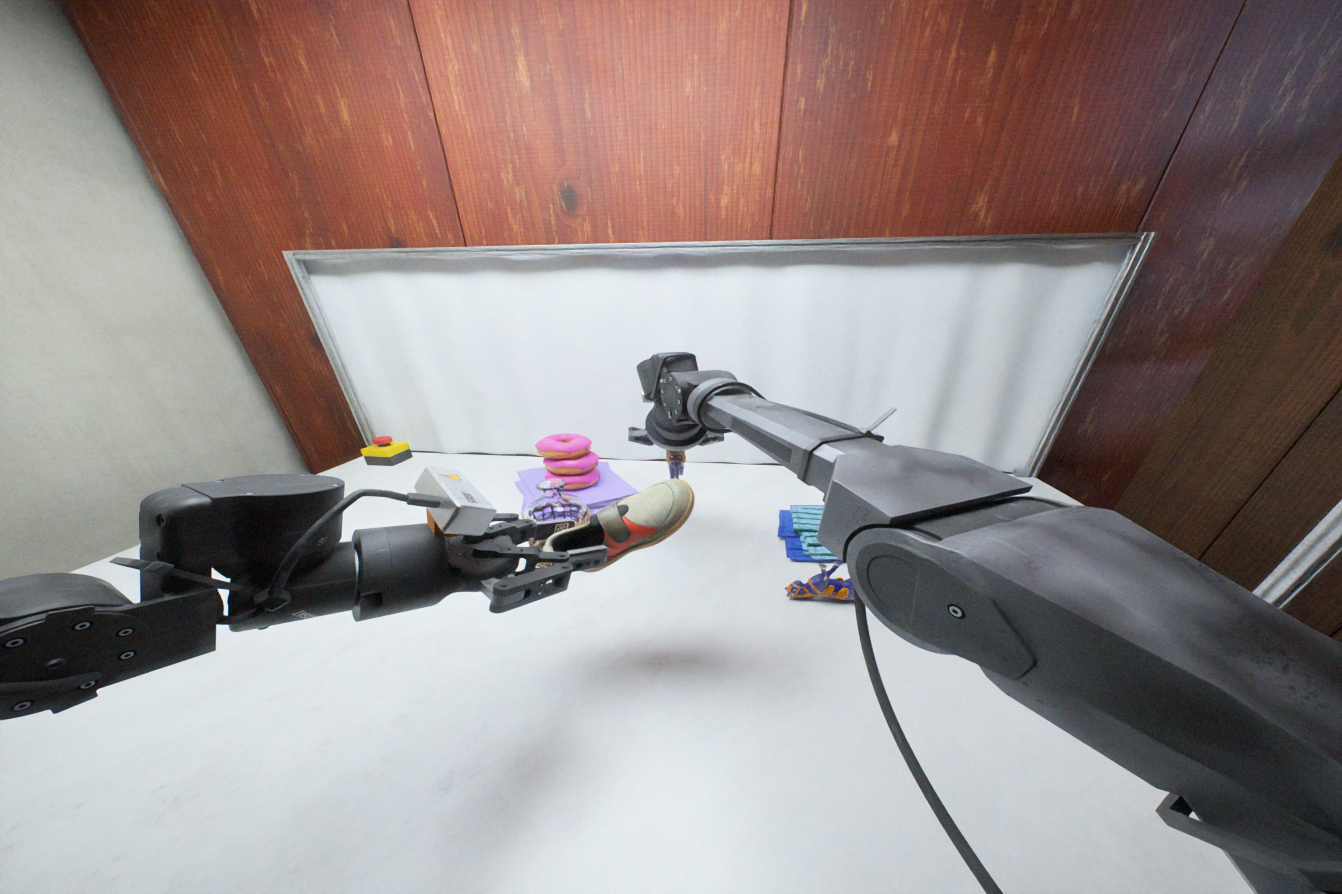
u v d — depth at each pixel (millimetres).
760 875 272
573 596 537
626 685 410
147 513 197
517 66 699
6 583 180
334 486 242
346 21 693
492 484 881
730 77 678
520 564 605
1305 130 639
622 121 721
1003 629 122
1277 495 637
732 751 348
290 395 1076
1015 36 621
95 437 845
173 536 192
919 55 642
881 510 158
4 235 727
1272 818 91
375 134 769
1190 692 98
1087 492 976
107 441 861
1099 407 877
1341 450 573
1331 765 83
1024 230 738
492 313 886
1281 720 89
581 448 757
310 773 333
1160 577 126
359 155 789
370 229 853
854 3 622
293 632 479
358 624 491
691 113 706
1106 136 666
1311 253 613
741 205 764
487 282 854
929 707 386
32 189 754
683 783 325
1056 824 298
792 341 842
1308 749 85
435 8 674
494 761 341
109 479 867
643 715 379
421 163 785
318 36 707
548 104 720
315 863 279
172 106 781
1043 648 115
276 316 970
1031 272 738
